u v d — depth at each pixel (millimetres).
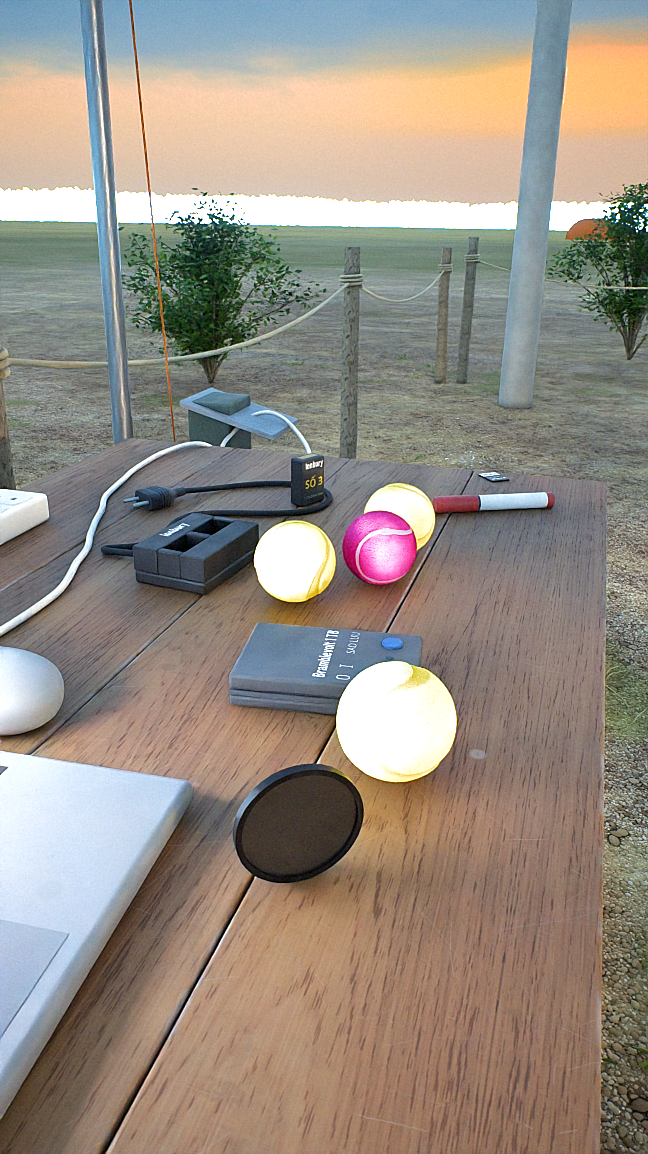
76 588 768
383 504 821
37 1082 332
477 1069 340
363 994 372
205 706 587
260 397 5595
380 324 9468
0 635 676
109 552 838
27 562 823
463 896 426
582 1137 315
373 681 490
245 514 954
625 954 1394
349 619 717
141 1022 357
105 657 650
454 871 442
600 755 540
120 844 433
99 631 690
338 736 506
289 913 414
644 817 1714
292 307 11071
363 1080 335
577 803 495
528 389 5367
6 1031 333
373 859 450
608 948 1405
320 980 378
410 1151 310
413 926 408
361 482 1086
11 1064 321
